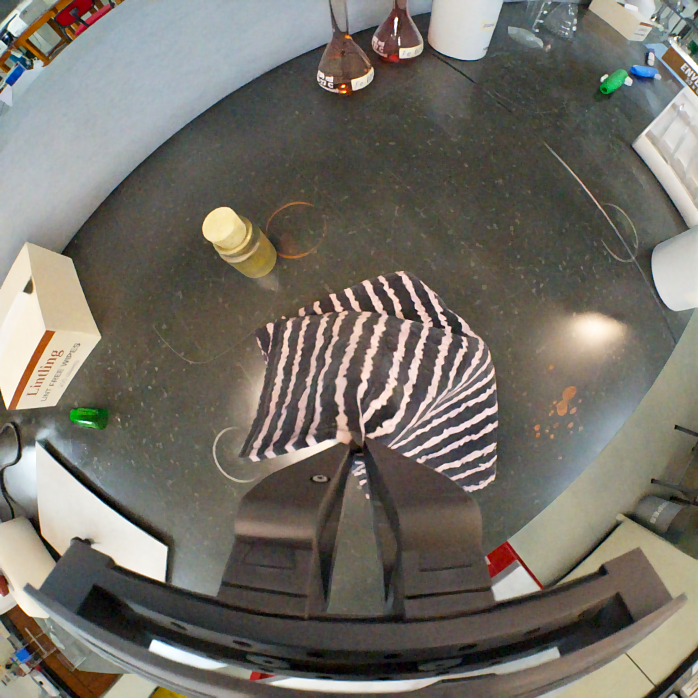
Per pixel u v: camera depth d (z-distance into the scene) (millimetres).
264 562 57
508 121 244
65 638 240
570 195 236
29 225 197
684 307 198
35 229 208
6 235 176
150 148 257
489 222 239
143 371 250
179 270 253
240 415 242
